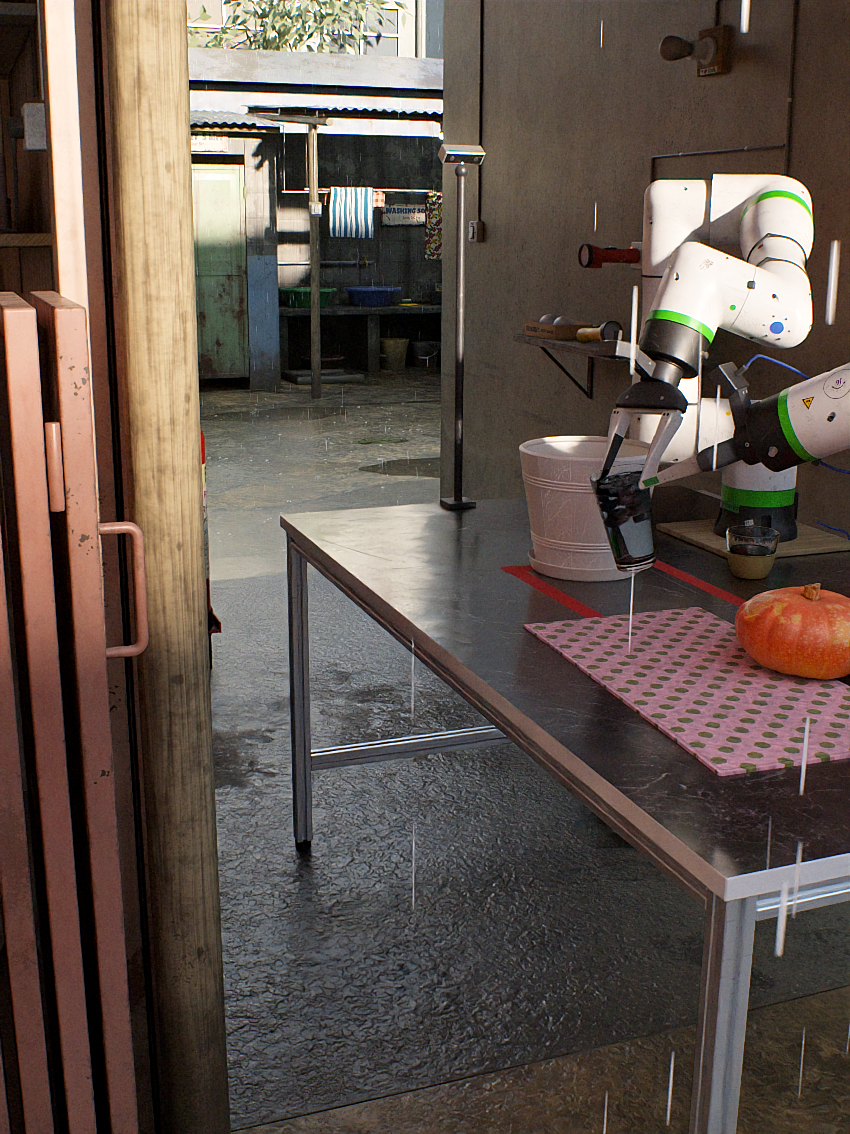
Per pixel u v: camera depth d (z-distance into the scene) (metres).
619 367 3.708
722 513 2.409
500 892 2.606
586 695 1.615
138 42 1.375
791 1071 2.039
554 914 2.522
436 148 12.481
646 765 1.403
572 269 3.930
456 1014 2.195
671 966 2.340
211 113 11.326
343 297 12.514
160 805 1.599
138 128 1.397
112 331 1.597
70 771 1.626
